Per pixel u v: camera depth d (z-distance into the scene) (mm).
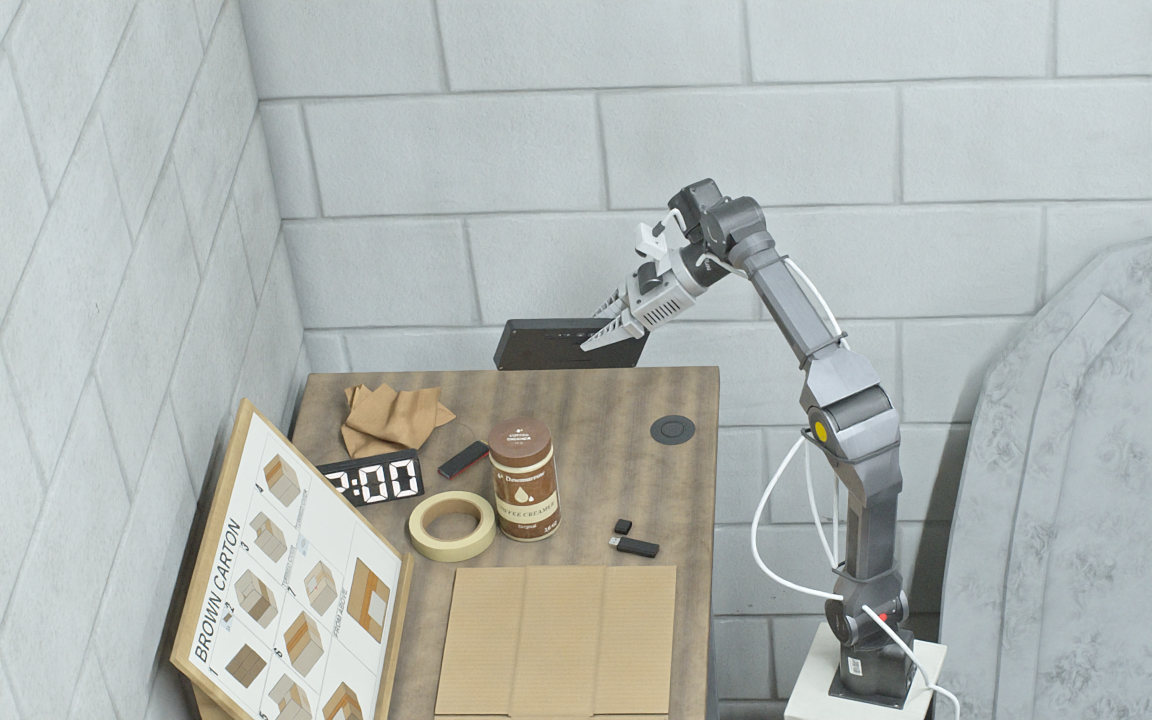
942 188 3243
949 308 3378
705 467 3176
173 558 2755
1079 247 3292
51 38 2340
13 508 2212
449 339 3472
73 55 2410
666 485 3154
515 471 3007
